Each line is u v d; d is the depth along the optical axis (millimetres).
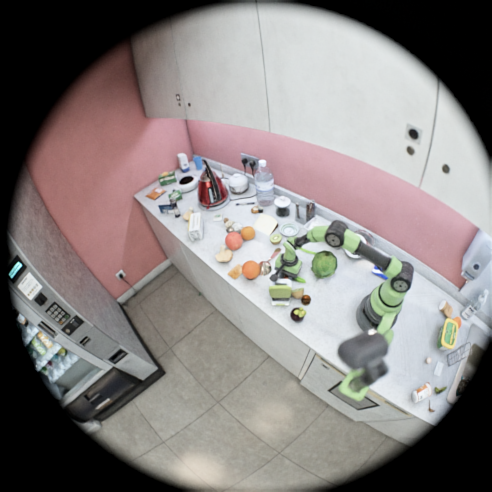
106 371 1020
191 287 2070
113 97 1039
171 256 1935
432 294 827
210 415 1292
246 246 1137
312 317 858
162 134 1521
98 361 945
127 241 1766
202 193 1290
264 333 1201
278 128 672
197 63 673
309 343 788
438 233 735
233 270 1041
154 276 2168
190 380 1487
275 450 1076
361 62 338
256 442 1132
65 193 1130
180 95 895
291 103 570
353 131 498
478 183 294
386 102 374
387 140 442
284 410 1292
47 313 612
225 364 1571
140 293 2060
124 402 1262
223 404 1353
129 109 1193
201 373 1526
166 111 1078
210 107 821
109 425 1125
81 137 1028
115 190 1466
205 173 1271
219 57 591
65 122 859
